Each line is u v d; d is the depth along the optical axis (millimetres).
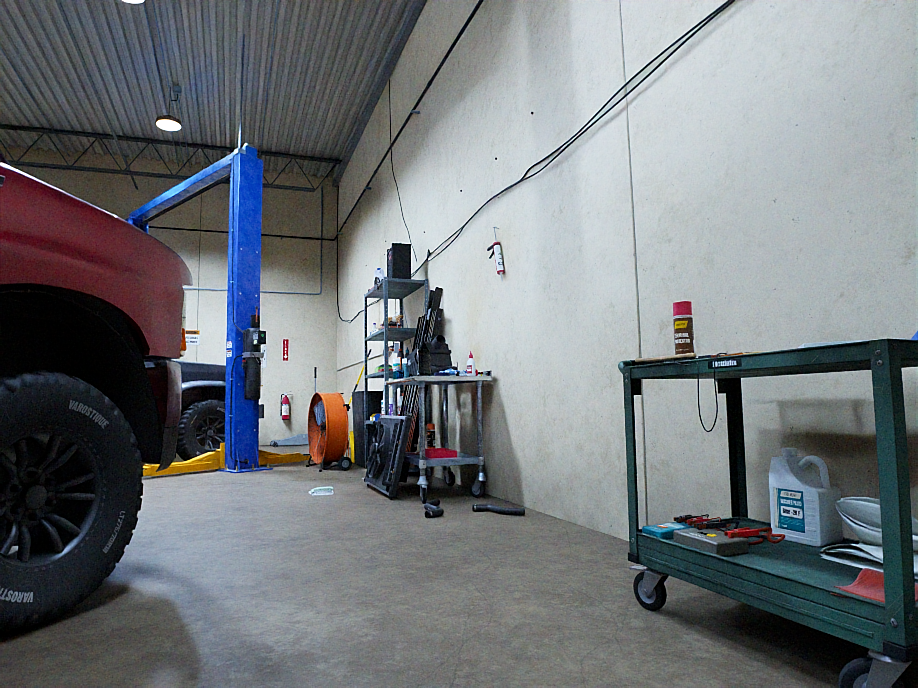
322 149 10278
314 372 10660
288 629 1807
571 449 3394
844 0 1838
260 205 6824
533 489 3815
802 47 1992
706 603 1957
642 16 2821
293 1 6405
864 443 1782
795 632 1674
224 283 10645
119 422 2109
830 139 1898
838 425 1866
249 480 5548
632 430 1951
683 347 1999
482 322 4646
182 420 6628
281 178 11181
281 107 8676
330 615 1930
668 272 2648
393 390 4922
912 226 1652
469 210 4940
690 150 2519
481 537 3046
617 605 1971
